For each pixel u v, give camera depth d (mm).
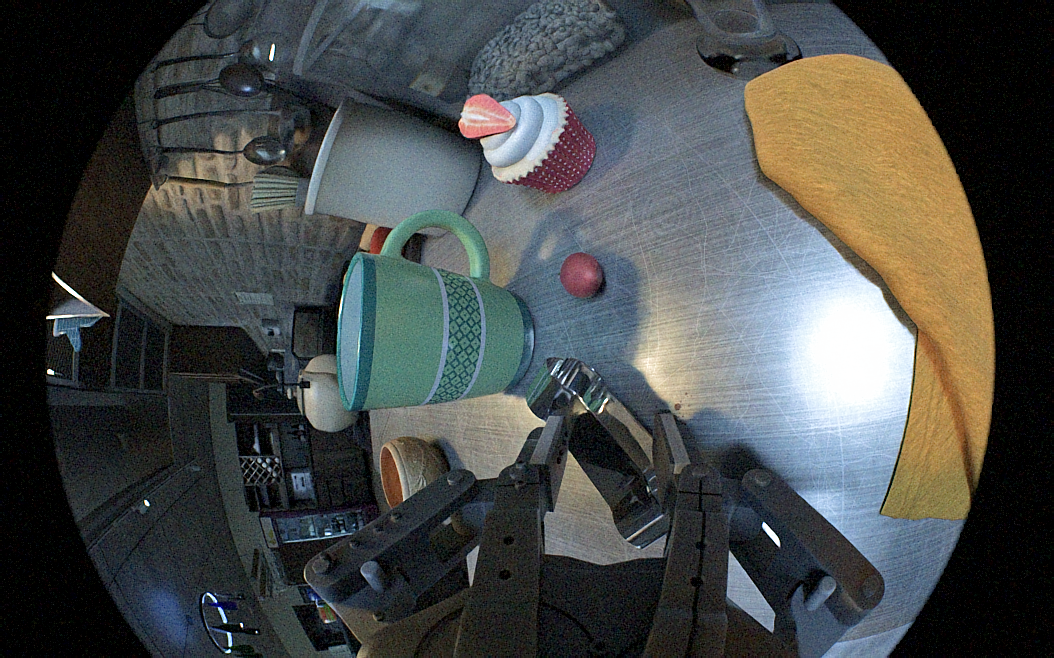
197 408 2280
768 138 66
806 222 72
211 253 545
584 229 161
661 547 118
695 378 115
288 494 3368
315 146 318
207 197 335
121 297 345
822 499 64
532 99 121
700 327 113
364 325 113
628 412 135
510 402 208
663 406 126
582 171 156
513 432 204
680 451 82
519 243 205
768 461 86
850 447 58
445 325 141
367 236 482
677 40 91
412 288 133
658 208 126
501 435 214
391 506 266
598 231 154
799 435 77
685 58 93
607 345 150
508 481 81
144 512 576
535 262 192
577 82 158
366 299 115
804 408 77
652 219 129
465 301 153
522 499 72
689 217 114
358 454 4111
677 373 122
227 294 856
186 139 156
